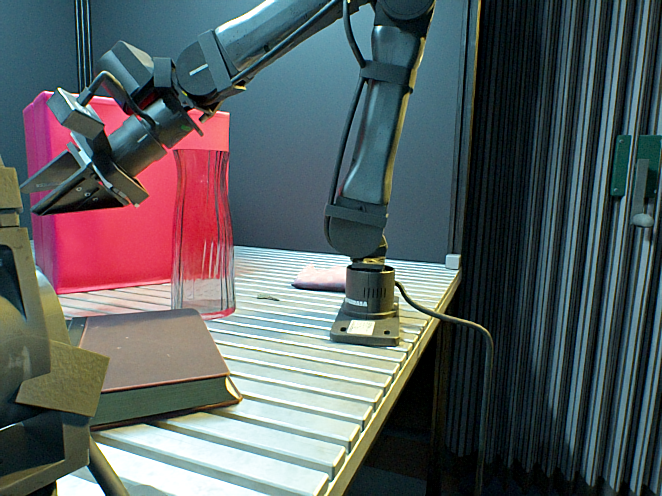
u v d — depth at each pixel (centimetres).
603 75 108.6
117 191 56.7
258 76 110.8
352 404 36.3
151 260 73.6
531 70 114.3
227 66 54.6
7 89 110.2
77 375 16.1
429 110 97.6
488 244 121.3
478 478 56.5
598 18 102.8
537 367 118.7
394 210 103.1
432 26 95.1
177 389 33.7
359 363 44.5
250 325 55.3
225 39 53.2
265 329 54.5
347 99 103.6
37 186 55.4
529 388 122.8
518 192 118.0
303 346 49.4
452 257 93.9
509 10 112.8
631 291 112.3
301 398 37.1
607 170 106.7
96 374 16.7
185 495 25.4
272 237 115.1
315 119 107.0
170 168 73.3
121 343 40.2
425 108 97.8
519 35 110.1
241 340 50.0
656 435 115.8
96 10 125.7
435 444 103.3
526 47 109.8
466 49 91.2
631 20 105.5
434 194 99.5
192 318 47.8
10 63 110.3
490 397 125.5
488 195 117.8
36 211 53.4
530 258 116.4
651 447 117.2
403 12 48.9
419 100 98.0
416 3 48.6
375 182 53.3
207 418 33.6
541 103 109.3
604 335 113.7
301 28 51.5
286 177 111.6
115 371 34.4
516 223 119.5
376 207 53.8
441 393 100.7
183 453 29.3
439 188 98.9
